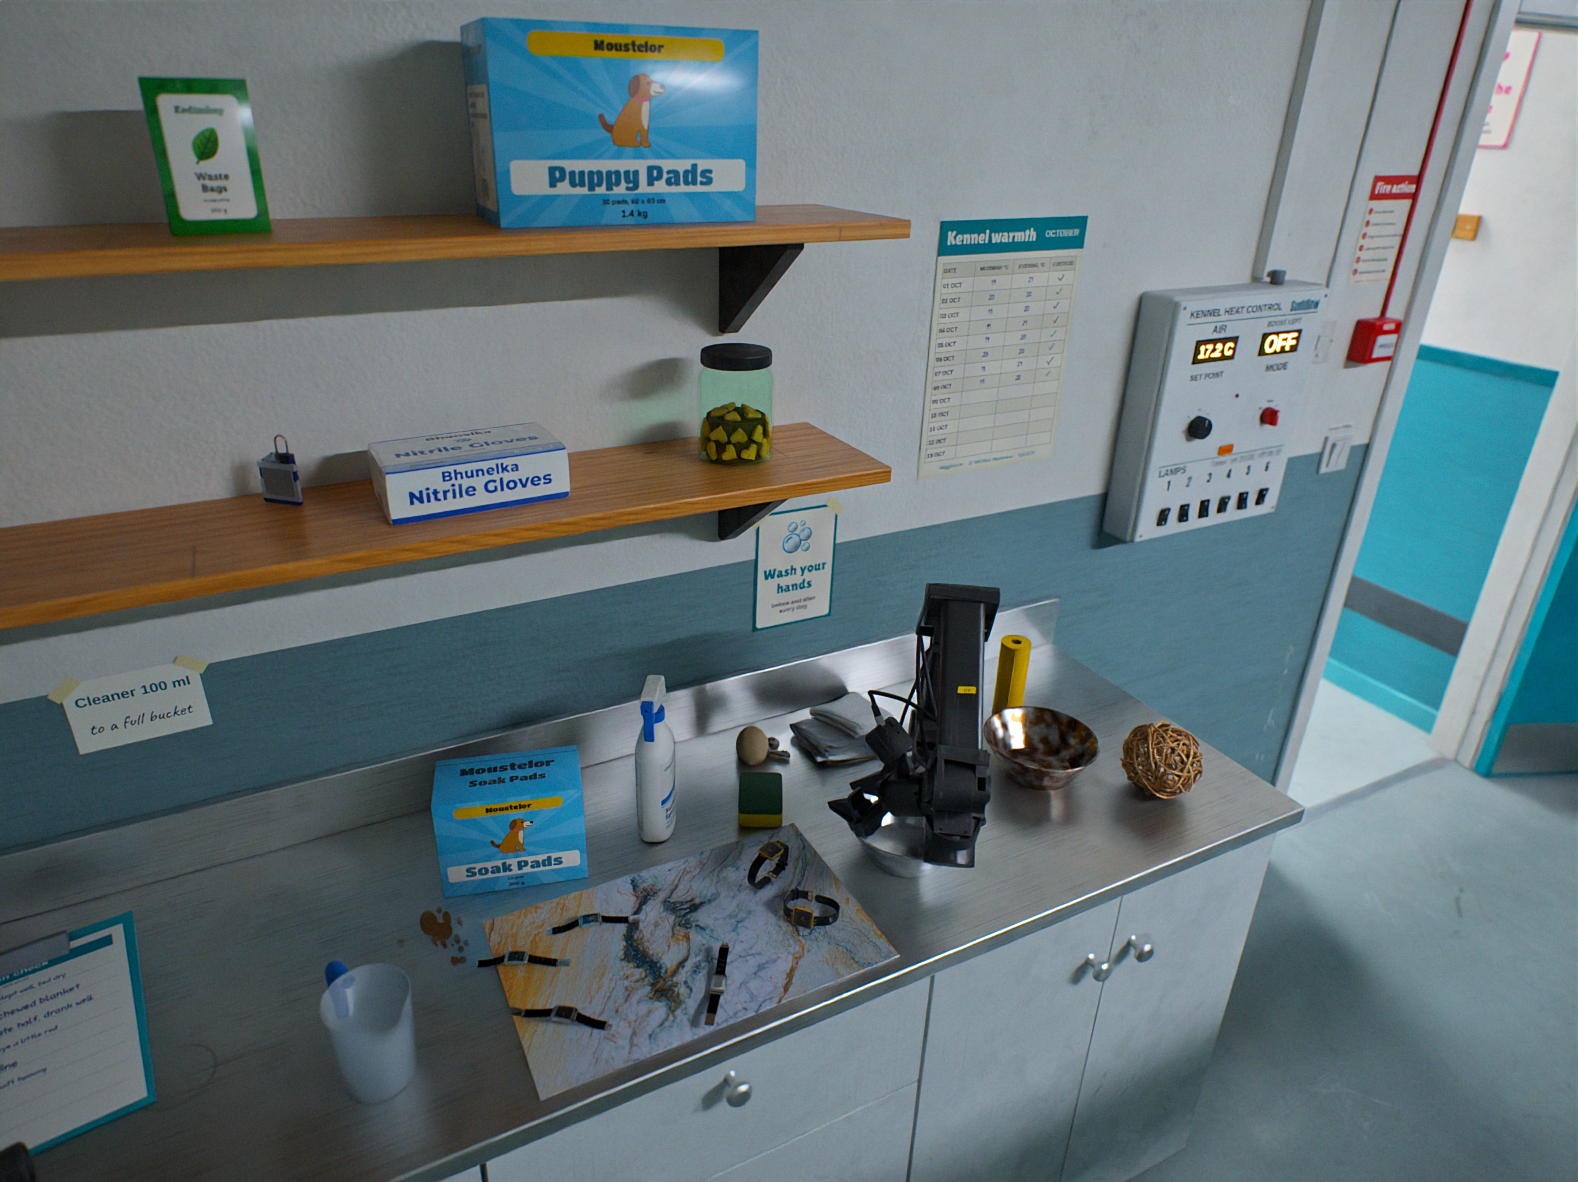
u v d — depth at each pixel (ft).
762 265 4.126
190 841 4.359
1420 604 10.676
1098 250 5.475
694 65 3.513
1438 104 6.253
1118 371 5.895
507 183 3.407
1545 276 9.150
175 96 3.014
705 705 5.370
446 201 3.901
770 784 4.887
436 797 4.153
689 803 4.915
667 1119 3.780
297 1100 3.421
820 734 5.334
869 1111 4.381
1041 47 4.831
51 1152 3.239
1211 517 6.367
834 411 5.099
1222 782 5.145
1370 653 11.293
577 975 3.920
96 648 3.948
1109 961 4.825
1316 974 7.763
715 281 4.536
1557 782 10.082
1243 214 5.863
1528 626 9.532
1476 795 9.862
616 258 4.291
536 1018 3.733
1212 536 6.901
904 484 5.491
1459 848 9.139
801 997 3.853
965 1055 4.562
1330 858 8.982
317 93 3.572
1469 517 10.098
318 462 4.059
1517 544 9.503
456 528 3.687
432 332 4.066
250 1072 3.517
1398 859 8.987
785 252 3.938
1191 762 4.836
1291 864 8.900
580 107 3.410
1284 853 9.031
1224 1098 6.769
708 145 3.643
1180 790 4.983
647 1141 3.777
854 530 5.456
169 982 3.869
